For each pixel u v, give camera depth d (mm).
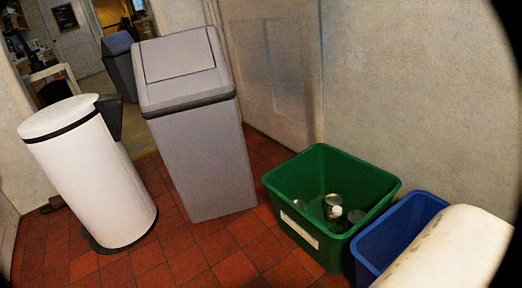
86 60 5434
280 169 1008
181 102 876
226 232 1128
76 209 988
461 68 558
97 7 8092
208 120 931
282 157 1539
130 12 7050
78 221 1352
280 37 1222
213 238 1111
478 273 61
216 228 1158
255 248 1030
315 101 1075
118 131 1006
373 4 688
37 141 800
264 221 1143
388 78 755
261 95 1627
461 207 84
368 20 726
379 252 778
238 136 992
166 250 1095
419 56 641
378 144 898
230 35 1625
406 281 67
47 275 1045
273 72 1402
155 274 996
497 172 563
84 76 5529
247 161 1069
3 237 1147
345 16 789
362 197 998
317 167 1140
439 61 599
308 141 1377
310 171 1122
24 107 1287
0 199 1283
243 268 961
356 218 919
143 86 868
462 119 605
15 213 1387
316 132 1159
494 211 599
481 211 79
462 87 574
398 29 659
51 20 4740
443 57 586
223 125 955
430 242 76
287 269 925
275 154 1579
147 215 1193
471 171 631
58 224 1354
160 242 1140
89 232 1156
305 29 1046
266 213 1182
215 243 1086
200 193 1099
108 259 1094
